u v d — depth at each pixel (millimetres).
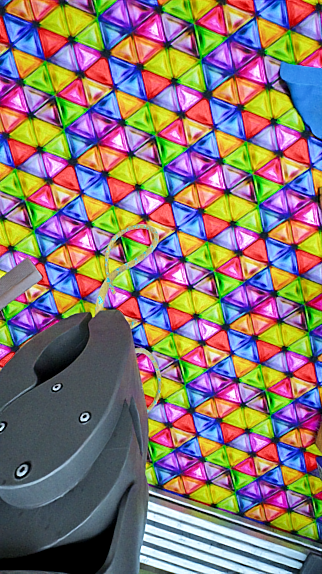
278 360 394
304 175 359
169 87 346
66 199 365
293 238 370
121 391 108
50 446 84
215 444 413
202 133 353
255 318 386
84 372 114
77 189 364
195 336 390
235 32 337
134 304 384
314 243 371
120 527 80
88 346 131
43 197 365
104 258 376
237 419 407
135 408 135
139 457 110
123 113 350
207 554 406
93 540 81
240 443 413
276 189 362
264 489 423
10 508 80
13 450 84
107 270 372
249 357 394
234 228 369
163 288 381
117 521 82
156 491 417
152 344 392
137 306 385
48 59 342
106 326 152
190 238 371
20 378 115
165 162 358
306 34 337
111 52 341
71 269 378
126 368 119
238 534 399
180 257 375
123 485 89
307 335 389
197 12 334
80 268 378
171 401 404
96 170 360
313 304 383
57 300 384
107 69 343
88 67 343
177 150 356
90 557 83
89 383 107
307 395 401
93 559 85
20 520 77
